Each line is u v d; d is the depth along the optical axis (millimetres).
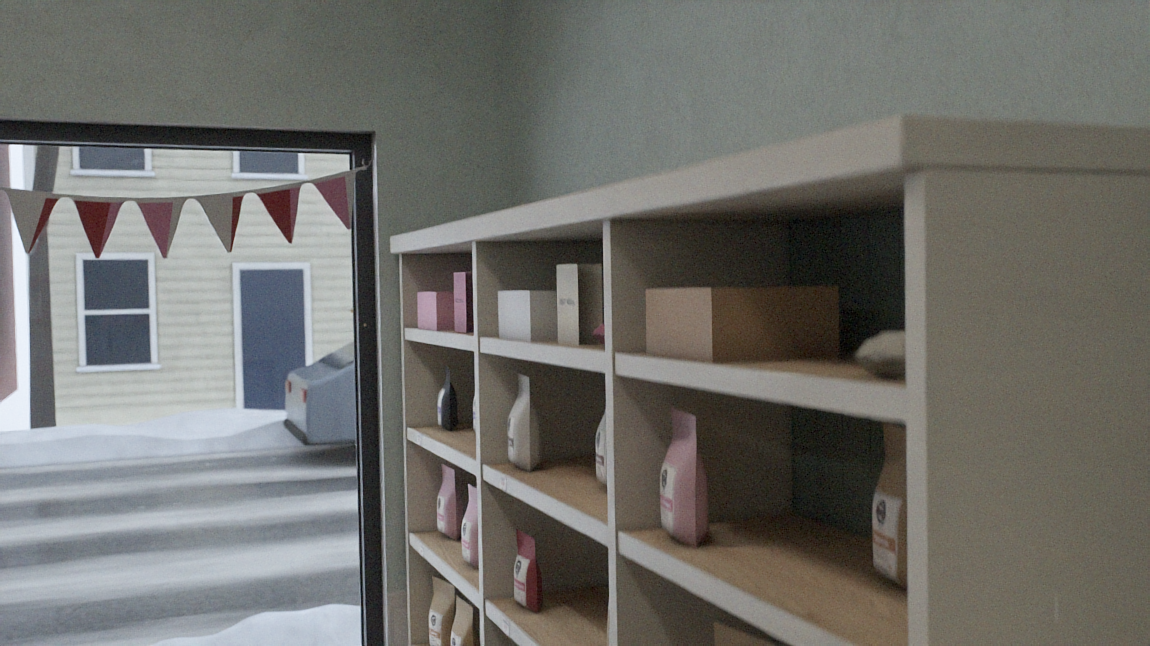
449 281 3079
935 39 1490
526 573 2276
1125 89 1206
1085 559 1088
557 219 1817
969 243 1024
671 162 2237
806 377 1199
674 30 2208
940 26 1480
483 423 2367
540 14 2931
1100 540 1095
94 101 2780
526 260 2396
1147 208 1109
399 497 3101
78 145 2863
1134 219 1102
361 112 3035
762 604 1298
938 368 1014
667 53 2240
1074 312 1075
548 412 2424
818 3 1742
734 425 1768
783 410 1802
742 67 1965
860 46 1644
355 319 3146
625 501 1698
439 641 2952
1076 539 1083
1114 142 1090
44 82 2736
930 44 1499
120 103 2803
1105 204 1087
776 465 1800
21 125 2777
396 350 3088
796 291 1490
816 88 1753
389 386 3082
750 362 1452
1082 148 1074
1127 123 1205
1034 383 1058
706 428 1749
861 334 1625
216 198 2925
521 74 3090
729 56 2007
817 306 1503
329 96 3001
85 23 2768
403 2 3072
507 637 2400
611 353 1686
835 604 1292
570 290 1979
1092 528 1091
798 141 1150
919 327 1016
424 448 3063
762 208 1495
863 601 1302
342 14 3009
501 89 3186
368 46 3038
